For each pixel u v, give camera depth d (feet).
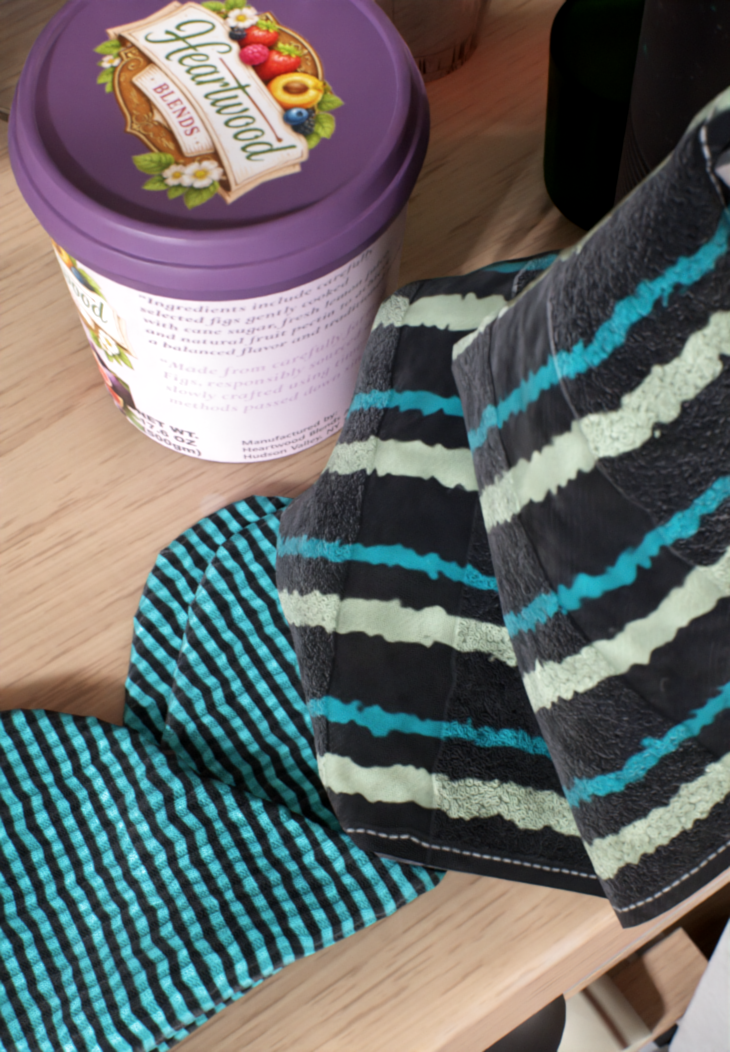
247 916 1.572
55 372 1.952
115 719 1.756
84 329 1.855
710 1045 3.814
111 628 1.804
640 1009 3.935
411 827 1.598
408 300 1.703
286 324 1.679
